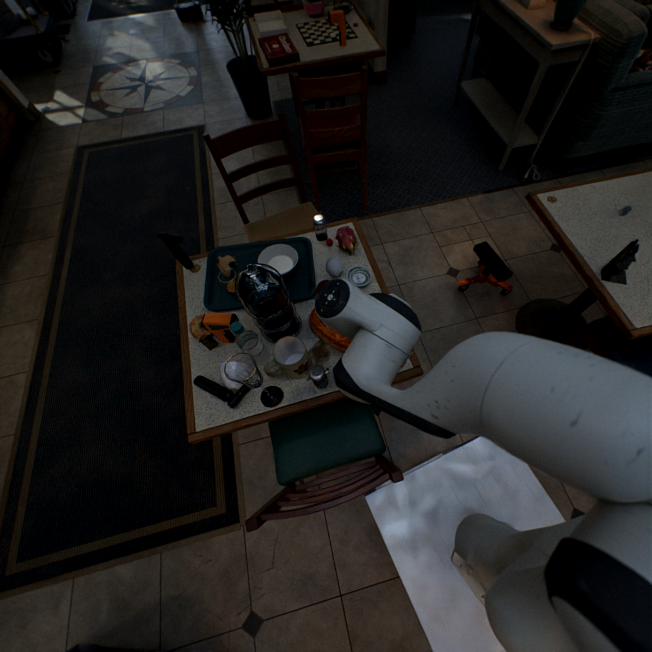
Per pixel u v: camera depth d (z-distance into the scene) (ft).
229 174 4.697
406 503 2.602
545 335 5.858
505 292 6.296
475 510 2.568
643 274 3.540
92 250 7.216
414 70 10.392
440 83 10.001
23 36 10.166
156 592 4.373
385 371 1.509
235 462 5.095
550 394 0.682
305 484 3.622
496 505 2.580
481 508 2.573
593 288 3.535
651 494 0.603
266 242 3.799
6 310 6.536
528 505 2.575
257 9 12.271
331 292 1.515
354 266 3.690
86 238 7.387
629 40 5.533
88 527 4.745
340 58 5.905
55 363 5.969
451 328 6.096
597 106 6.502
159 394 5.647
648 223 3.876
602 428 0.597
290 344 2.988
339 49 6.027
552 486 4.839
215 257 3.766
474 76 10.132
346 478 4.959
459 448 2.783
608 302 3.395
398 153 8.500
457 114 9.232
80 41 11.917
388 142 8.723
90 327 6.304
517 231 7.159
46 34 10.317
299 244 3.834
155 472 5.067
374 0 8.372
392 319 1.473
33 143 9.104
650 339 4.135
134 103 9.916
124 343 6.124
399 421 5.332
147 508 4.839
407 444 5.164
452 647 2.200
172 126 9.312
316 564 4.471
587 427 0.615
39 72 10.940
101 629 4.210
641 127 7.164
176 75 10.622
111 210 7.787
